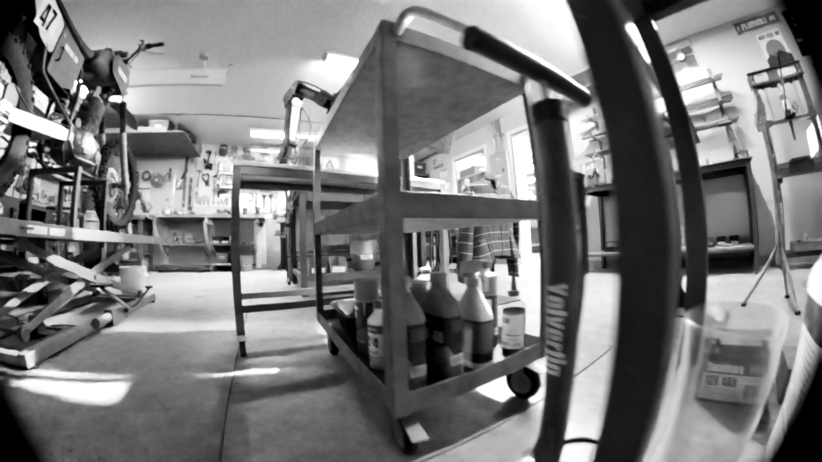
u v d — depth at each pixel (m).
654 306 0.128
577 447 0.384
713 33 1.335
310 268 2.098
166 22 1.577
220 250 4.506
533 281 2.456
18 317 0.468
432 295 0.552
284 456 0.417
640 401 0.123
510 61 0.273
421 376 0.473
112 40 1.449
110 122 2.827
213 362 0.818
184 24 1.686
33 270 0.628
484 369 0.509
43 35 0.349
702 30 1.434
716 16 1.164
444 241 1.489
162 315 1.303
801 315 0.330
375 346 0.606
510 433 0.481
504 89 0.666
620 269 0.152
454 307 0.524
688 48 1.655
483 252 1.701
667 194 0.125
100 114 1.030
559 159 0.281
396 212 0.446
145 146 3.415
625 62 0.138
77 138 0.799
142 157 3.858
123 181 1.430
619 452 0.124
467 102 0.745
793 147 0.822
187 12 1.568
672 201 0.132
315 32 2.216
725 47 1.265
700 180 0.300
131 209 1.667
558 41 2.298
